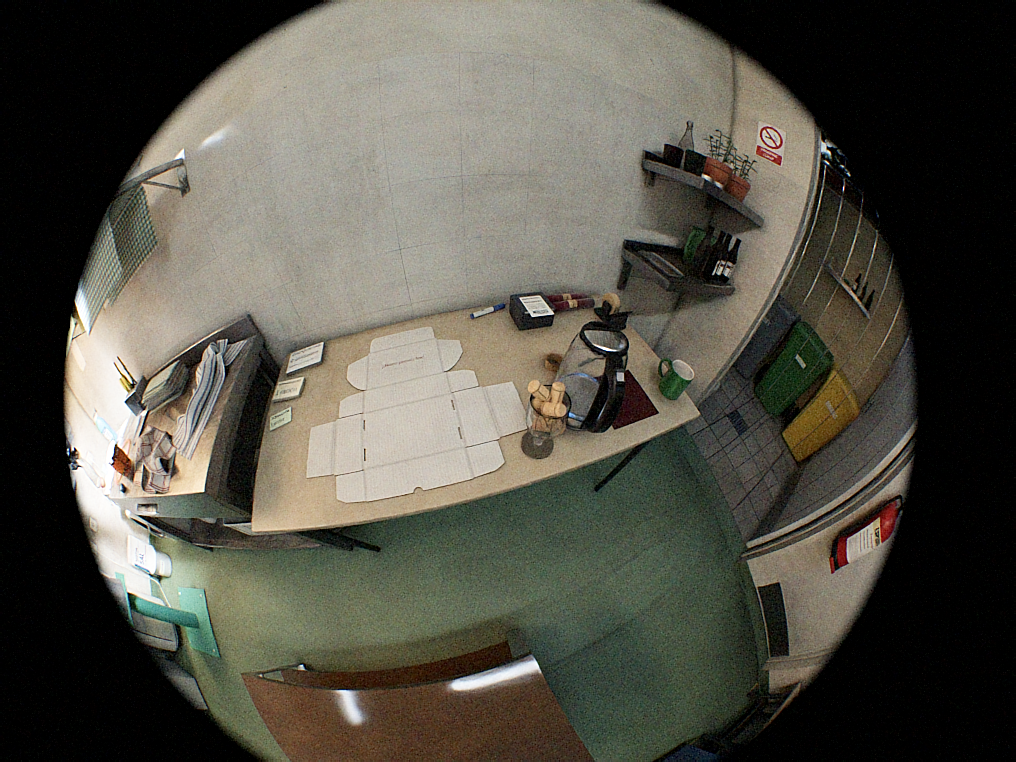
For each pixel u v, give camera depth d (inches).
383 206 21.82
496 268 32.25
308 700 11.24
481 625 34.03
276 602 30.65
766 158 11.01
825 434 33.27
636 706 19.22
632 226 30.59
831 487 17.22
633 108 15.24
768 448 51.65
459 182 22.13
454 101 14.29
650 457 53.41
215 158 7.17
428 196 22.52
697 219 30.03
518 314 31.54
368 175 18.48
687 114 13.94
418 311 34.05
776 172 11.03
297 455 21.55
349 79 8.61
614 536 43.27
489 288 34.45
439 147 18.33
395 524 44.99
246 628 23.71
